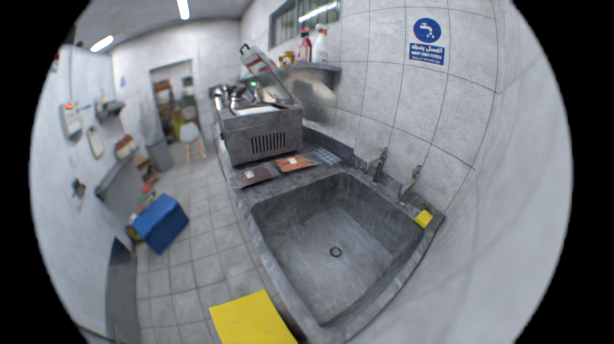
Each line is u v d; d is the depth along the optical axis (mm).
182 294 779
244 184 675
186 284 870
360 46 573
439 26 223
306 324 249
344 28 587
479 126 268
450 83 314
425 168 521
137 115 1768
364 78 643
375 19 425
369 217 752
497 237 63
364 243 722
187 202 1729
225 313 463
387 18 378
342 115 864
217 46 2080
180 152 3058
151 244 929
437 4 161
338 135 948
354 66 661
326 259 654
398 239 604
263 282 1040
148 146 1928
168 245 1133
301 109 866
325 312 439
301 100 1177
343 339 208
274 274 365
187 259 1081
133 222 936
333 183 838
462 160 363
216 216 1598
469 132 312
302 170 827
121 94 1304
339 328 239
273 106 1069
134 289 567
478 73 196
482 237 100
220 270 1071
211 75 2363
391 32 407
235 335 379
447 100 352
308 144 1132
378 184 722
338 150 958
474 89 238
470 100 269
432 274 196
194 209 1643
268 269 376
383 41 463
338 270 603
